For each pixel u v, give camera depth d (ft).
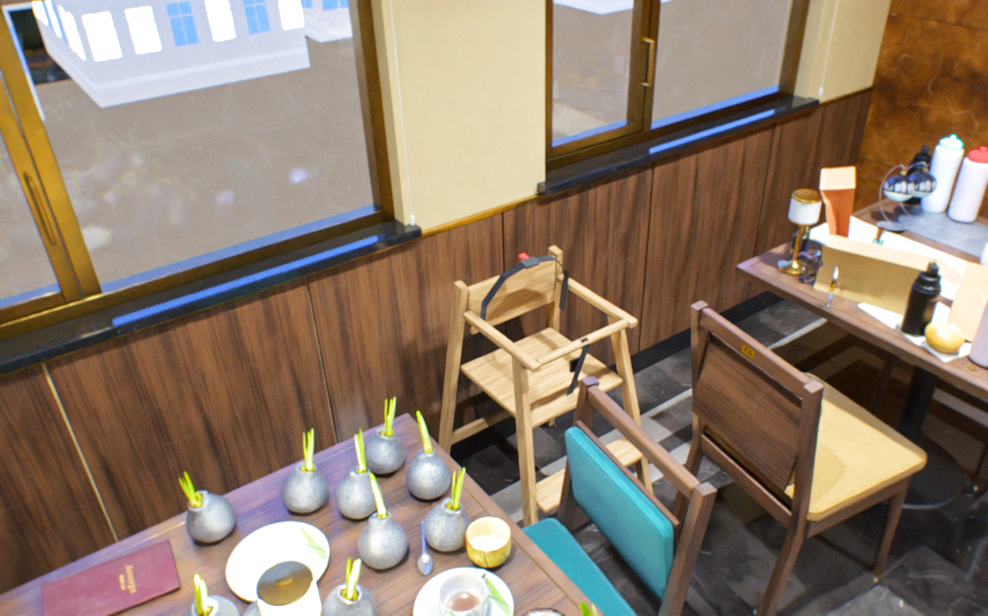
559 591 4.743
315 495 5.217
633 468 9.102
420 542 5.079
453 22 6.790
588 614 4.034
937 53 10.181
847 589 7.658
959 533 8.207
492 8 6.955
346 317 7.411
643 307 10.074
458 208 7.693
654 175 9.104
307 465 5.179
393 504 5.360
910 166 8.584
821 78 10.278
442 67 6.916
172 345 6.501
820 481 6.695
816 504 6.500
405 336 7.940
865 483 6.693
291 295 6.960
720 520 8.421
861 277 7.291
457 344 7.802
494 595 4.678
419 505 5.347
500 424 9.397
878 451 6.985
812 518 6.490
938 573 7.793
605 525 5.777
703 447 7.469
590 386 5.752
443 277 7.899
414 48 6.679
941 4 9.942
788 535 6.646
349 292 7.309
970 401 9.976
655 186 9.198
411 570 4.895
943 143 8.531
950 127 10.362
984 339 6.386
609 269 9.356
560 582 4.797
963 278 7.173
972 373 6.433
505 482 8.957
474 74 7.140
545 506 7.452
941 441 9.374
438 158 7.304
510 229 8.151
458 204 7.672
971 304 6.958
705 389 6.940
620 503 5.347
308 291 7.098
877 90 10.998
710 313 6.506
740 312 11.498
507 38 7.181
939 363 6.555
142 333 6.305
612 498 5.435
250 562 4.935
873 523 8.343
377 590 4.776
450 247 7.785
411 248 7.510
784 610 7.475
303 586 3.846
